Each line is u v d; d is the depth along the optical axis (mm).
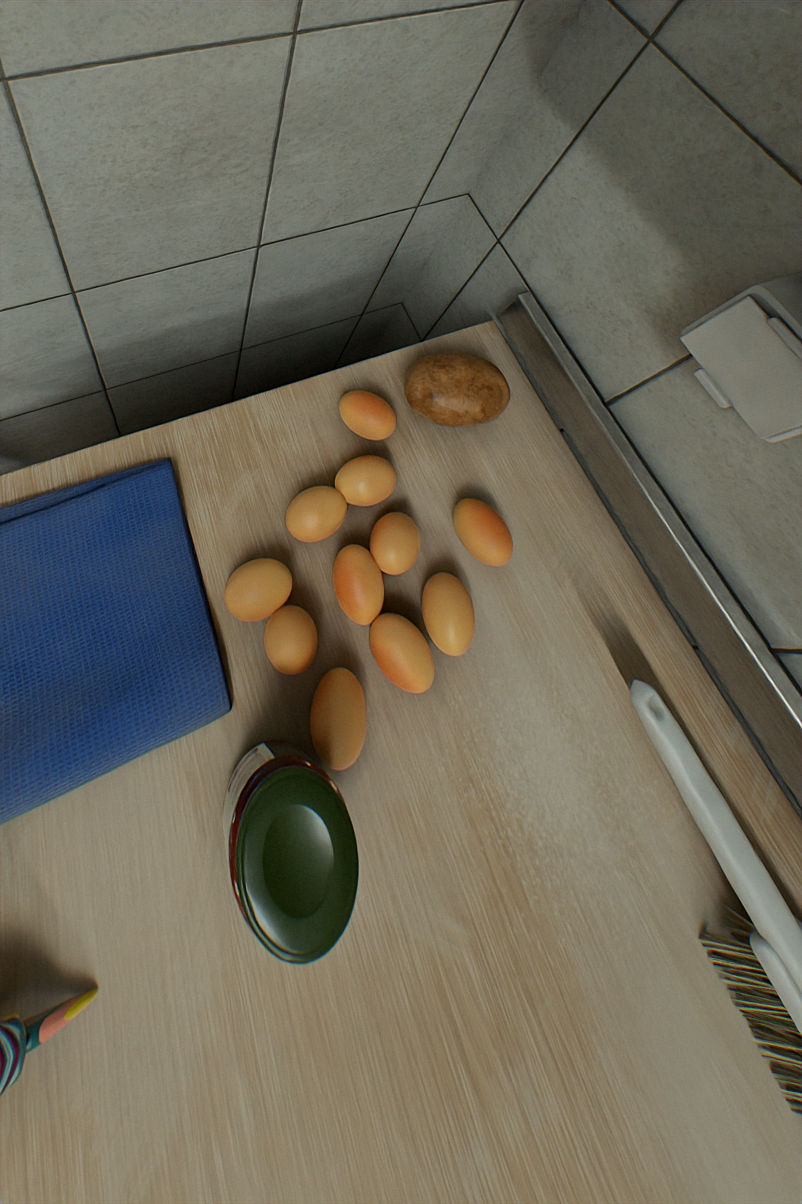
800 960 415
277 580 520
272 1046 417
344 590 527
